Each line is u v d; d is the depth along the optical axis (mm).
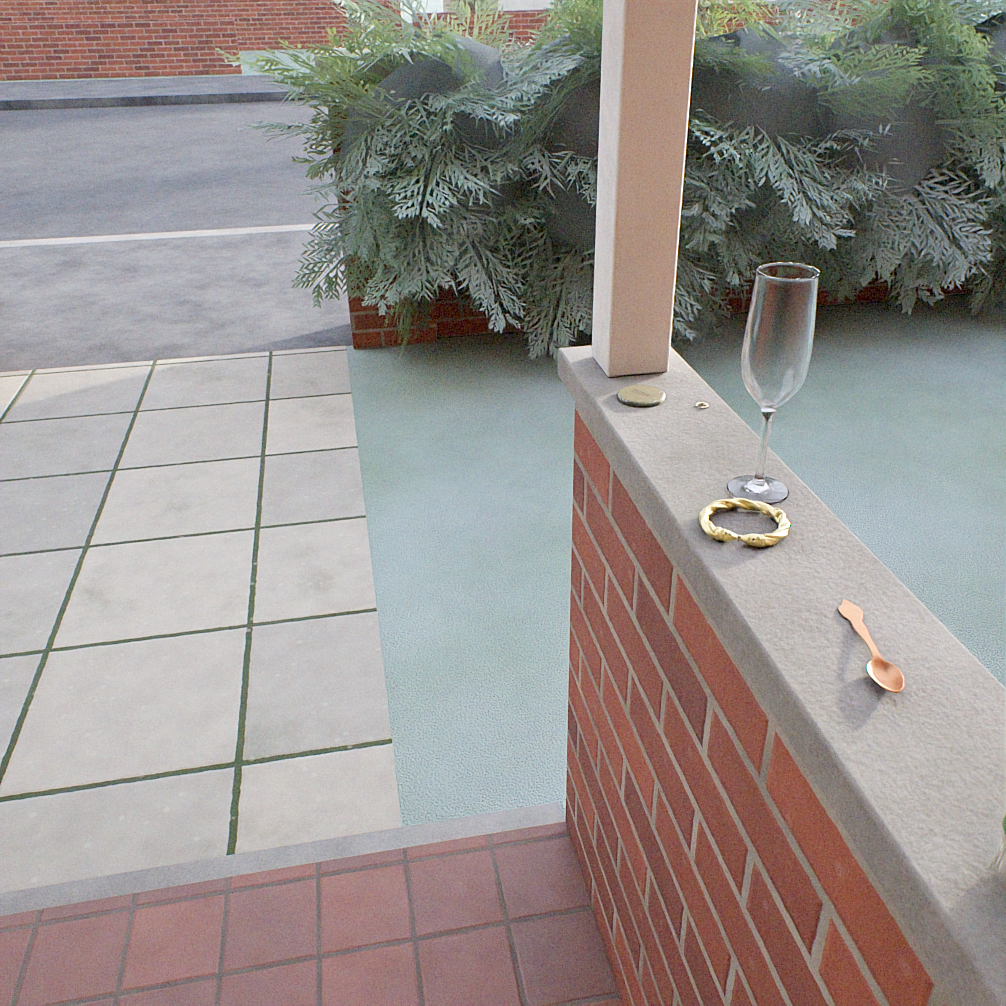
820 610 742
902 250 3379
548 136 3200
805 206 3188
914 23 3287
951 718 635
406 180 2981
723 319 3810
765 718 758
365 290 3494
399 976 1440
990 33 3409
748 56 3065
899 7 3246
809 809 697
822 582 775
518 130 3243
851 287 3817
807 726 640
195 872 1612
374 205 3140
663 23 973
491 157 3110
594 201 3119
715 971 952
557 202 3313
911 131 3337
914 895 531
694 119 3057
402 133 2979
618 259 1088
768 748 758
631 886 1258
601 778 1365
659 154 1038
